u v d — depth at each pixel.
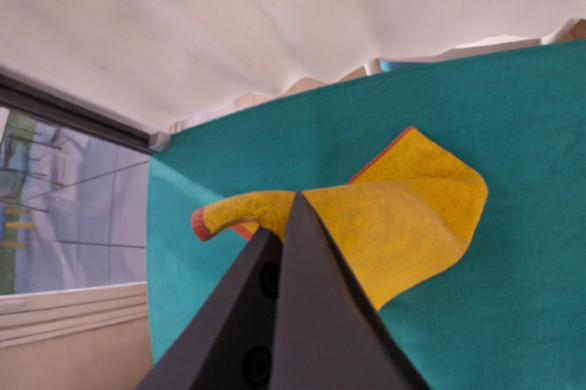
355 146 0.292
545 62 0.215
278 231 0.058
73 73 0.258
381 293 0.211
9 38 0.183
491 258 0.213
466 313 0.212
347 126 0.301
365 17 0.235
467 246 0.208
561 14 0.185
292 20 0.215
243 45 0.250
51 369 0.678
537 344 0.176
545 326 0.177
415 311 0.233
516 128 0.222
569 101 0.200
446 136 0.253
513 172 0.218
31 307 0.690
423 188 0.229
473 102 0.245
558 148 0.200
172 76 0.294
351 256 0.092
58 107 0.270
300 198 0.063
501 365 0.186
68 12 0.171
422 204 0.154
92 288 0.942
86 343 0.830
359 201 0.092
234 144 0.362
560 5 0.174
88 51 0.232
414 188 0.227
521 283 0.196
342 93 0.311
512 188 0.216
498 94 0.235
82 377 0.771
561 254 0.184
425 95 0.269
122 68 0.272
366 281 0.144
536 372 0.170
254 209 0.060
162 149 0.419
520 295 0.194
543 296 0.184
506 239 0.210
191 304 0.344
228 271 0.052
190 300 0.346
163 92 0.339
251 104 1.377
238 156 0.355
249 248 0.056
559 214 0.191
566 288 0.176
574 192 0.187
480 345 0.199
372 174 0.277
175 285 0.363
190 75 0.303
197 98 0.352
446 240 0.172
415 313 0.233
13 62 0.208
